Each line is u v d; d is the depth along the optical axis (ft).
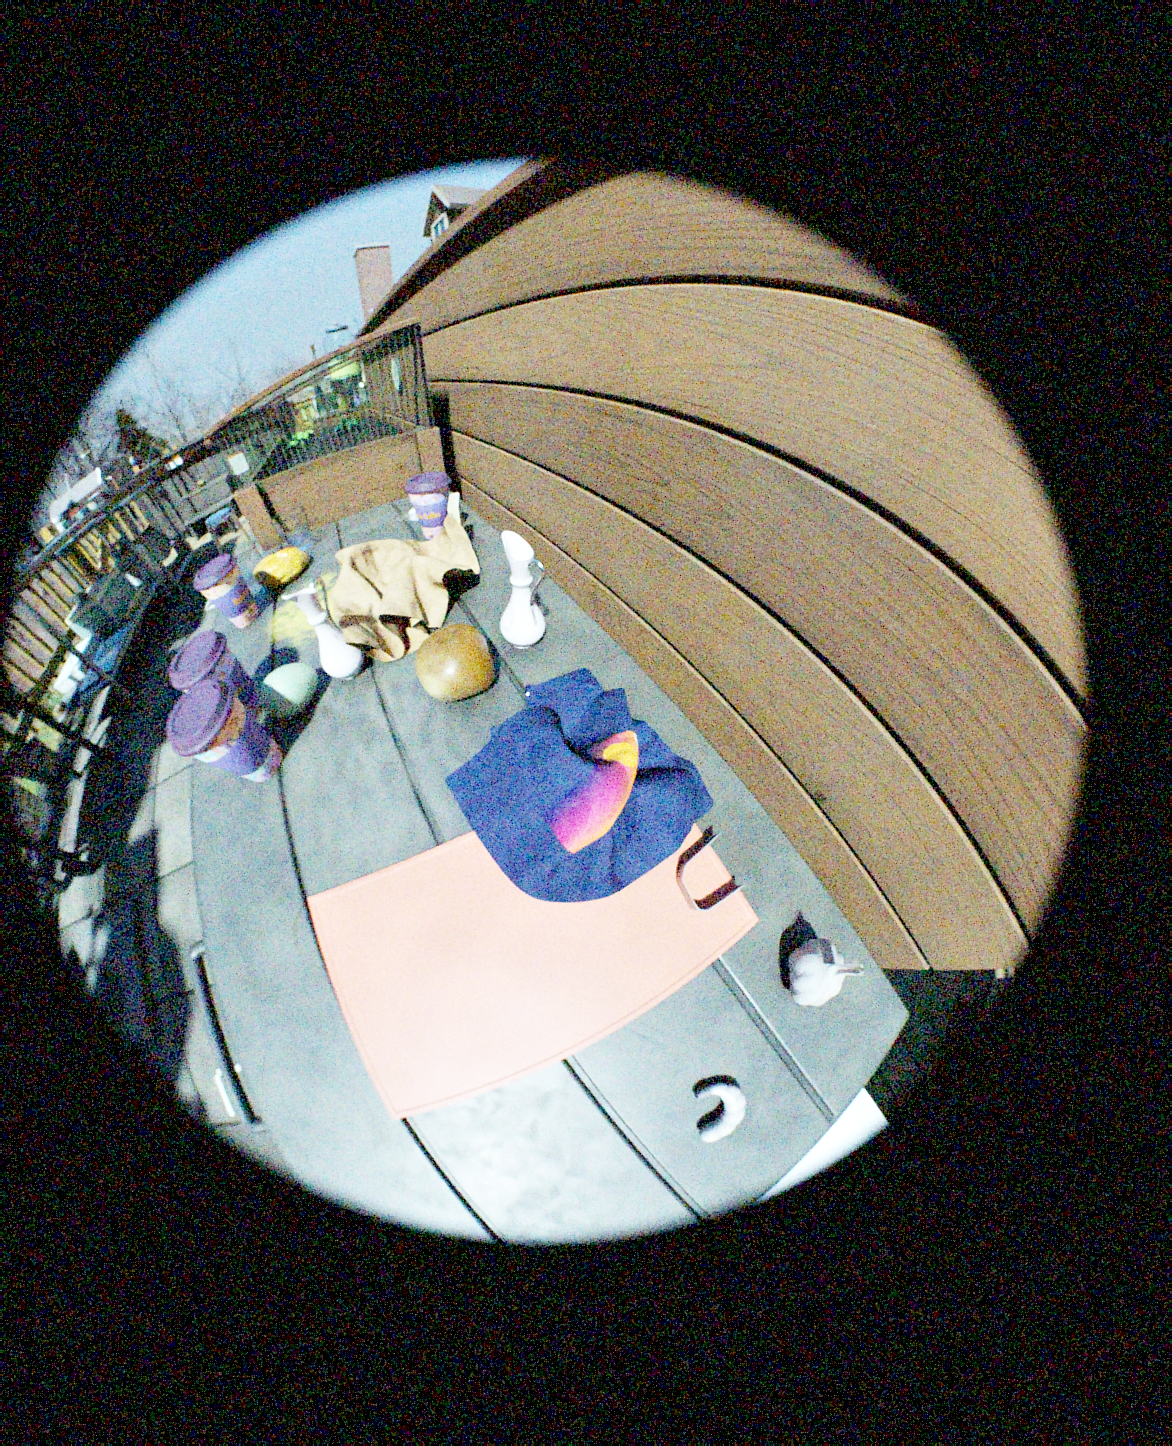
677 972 0.684
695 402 0.766
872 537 0.553
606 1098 0.491
